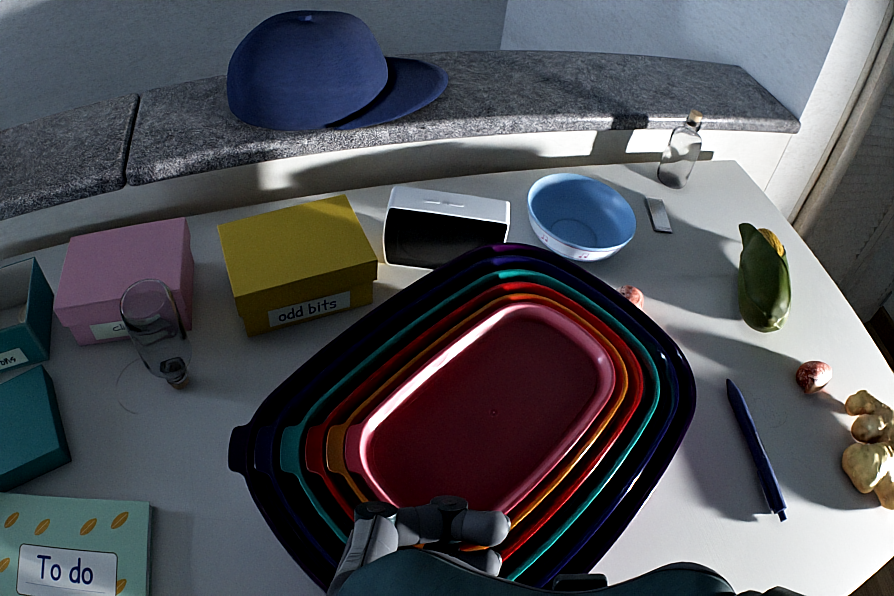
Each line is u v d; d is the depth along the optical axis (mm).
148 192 544
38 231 525
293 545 293
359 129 561
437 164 634
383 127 566
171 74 1466
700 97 696
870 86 674
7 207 474
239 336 468
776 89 750
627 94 666
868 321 1595
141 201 549
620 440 348
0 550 313
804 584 356
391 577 145
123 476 380
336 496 303
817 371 459
